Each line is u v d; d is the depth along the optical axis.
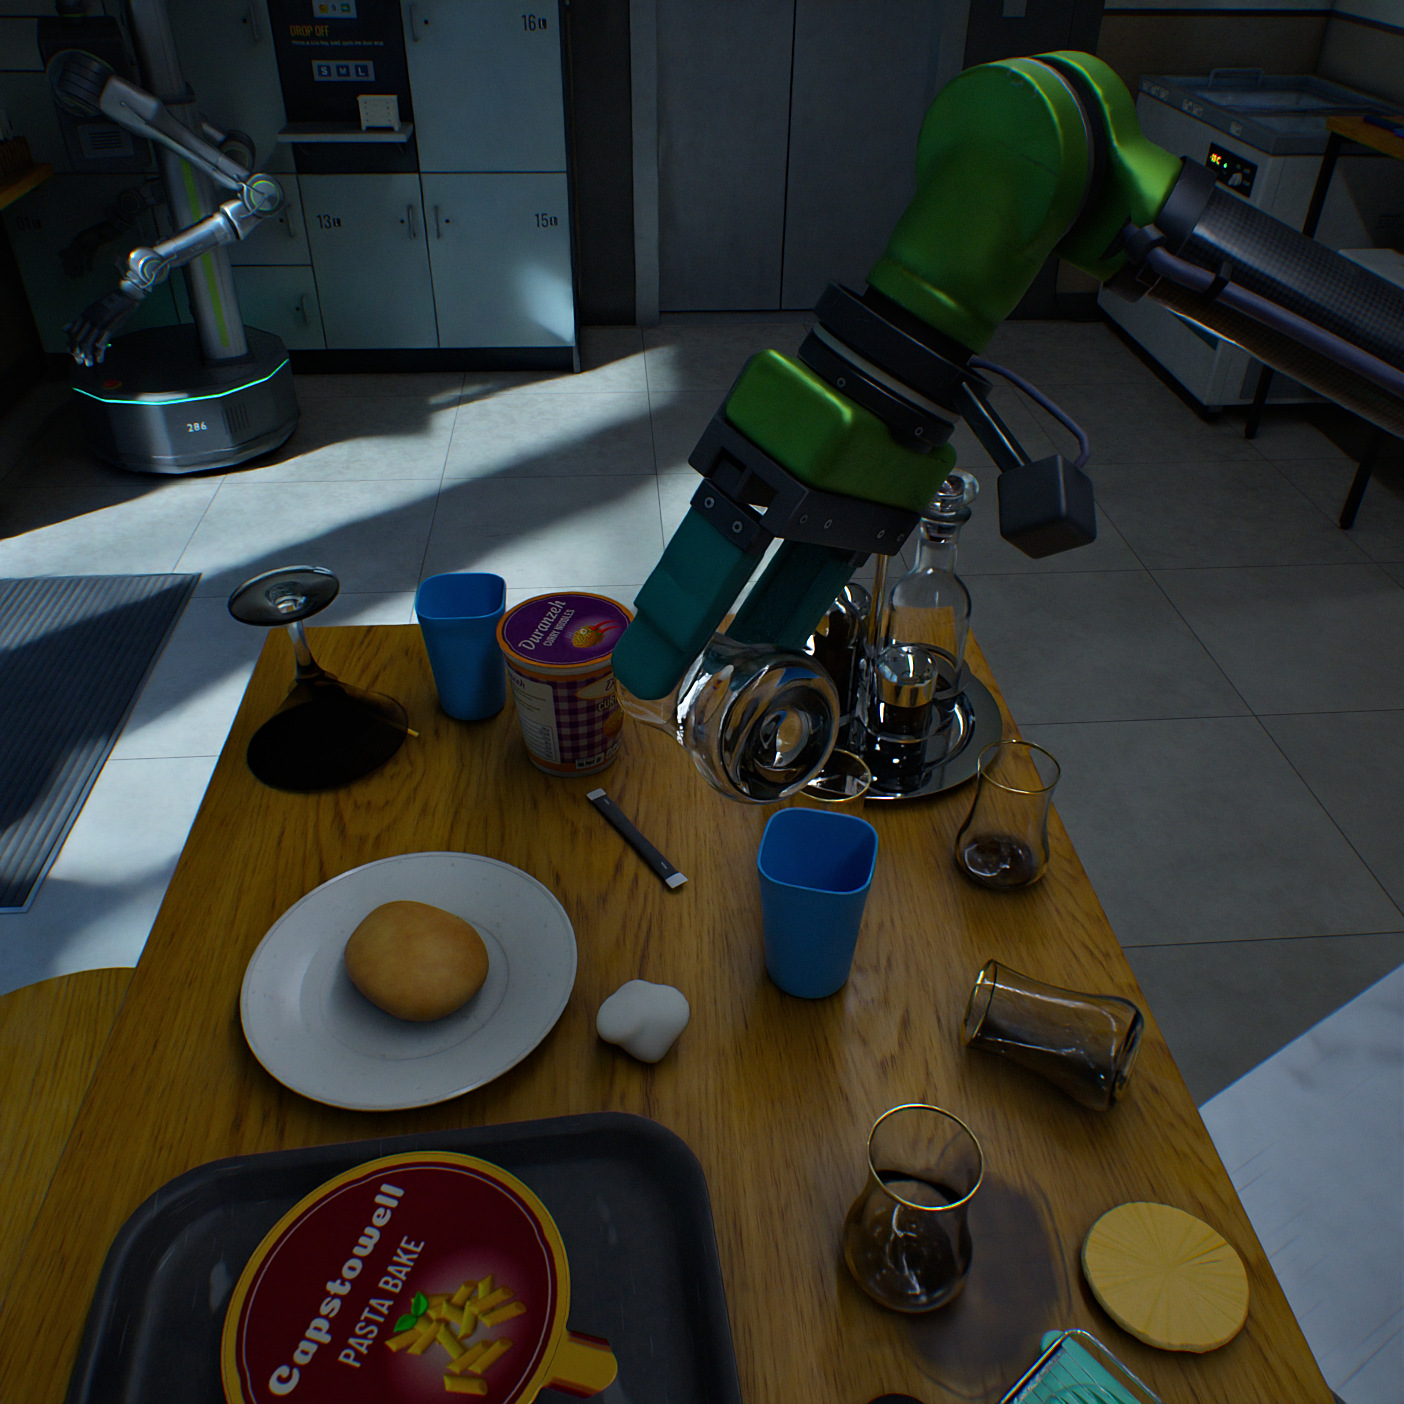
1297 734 2.468
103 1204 0.594
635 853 0.803
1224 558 3.062
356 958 0.679
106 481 3.320
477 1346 0.488
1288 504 3.313
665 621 0.440
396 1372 0.480
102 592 2.841
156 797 2.258
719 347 4.240
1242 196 3.407
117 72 2.838
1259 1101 0.734
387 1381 0.477
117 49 2.815
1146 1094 0.655
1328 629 2.796
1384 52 3.739
